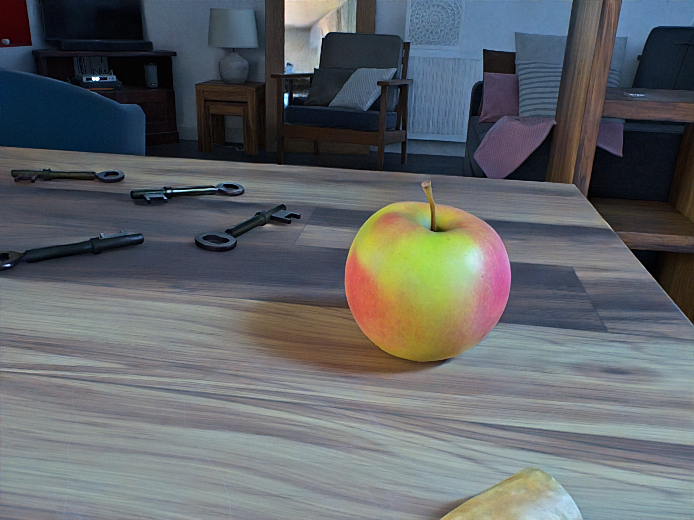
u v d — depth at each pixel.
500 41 4.105
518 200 0.454
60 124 1.529
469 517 0.143
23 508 0.159
